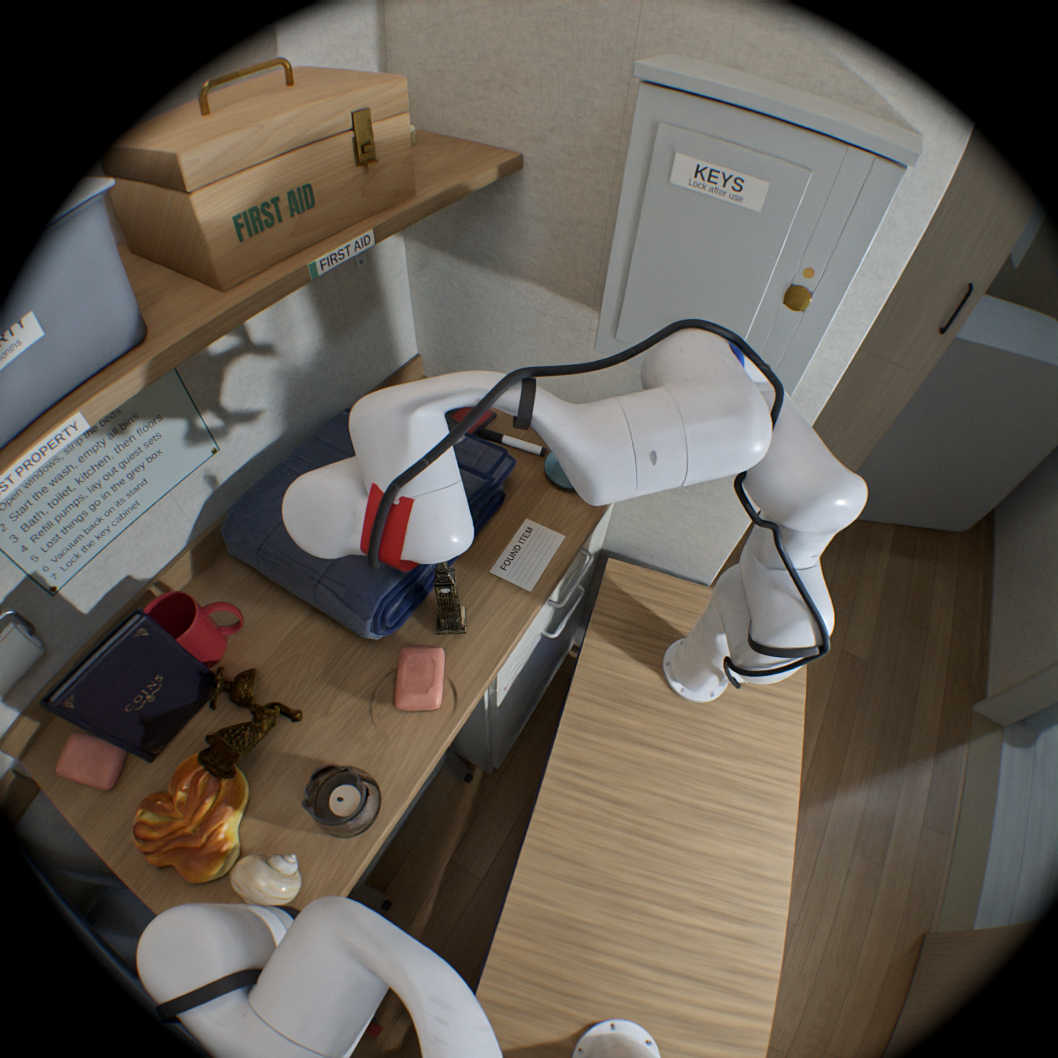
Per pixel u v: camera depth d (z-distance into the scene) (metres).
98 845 0.569
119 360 0.371
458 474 0.423
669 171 0.510
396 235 0.848
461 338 0.974
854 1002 1.207
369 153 0.472
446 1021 0.249
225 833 0.574
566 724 0.906
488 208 0.751
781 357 0.600
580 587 1.070
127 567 0.684
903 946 1.288
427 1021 0.245
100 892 0.862
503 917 0.736
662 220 0.552
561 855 0.791
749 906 0.767
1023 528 1.907
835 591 1.939
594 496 0.418
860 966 1.259
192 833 0.559
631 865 0.791
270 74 0.472
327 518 0.411
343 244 0.489
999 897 1.359
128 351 0.378
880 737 1.633
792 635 0.592
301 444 0.826
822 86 0.455
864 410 1.602
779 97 0.419
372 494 0.397
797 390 0.723
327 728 0.688
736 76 0.455
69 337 0.324
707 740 0.911
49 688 0.622
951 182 1.054
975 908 1.341
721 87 0.428
